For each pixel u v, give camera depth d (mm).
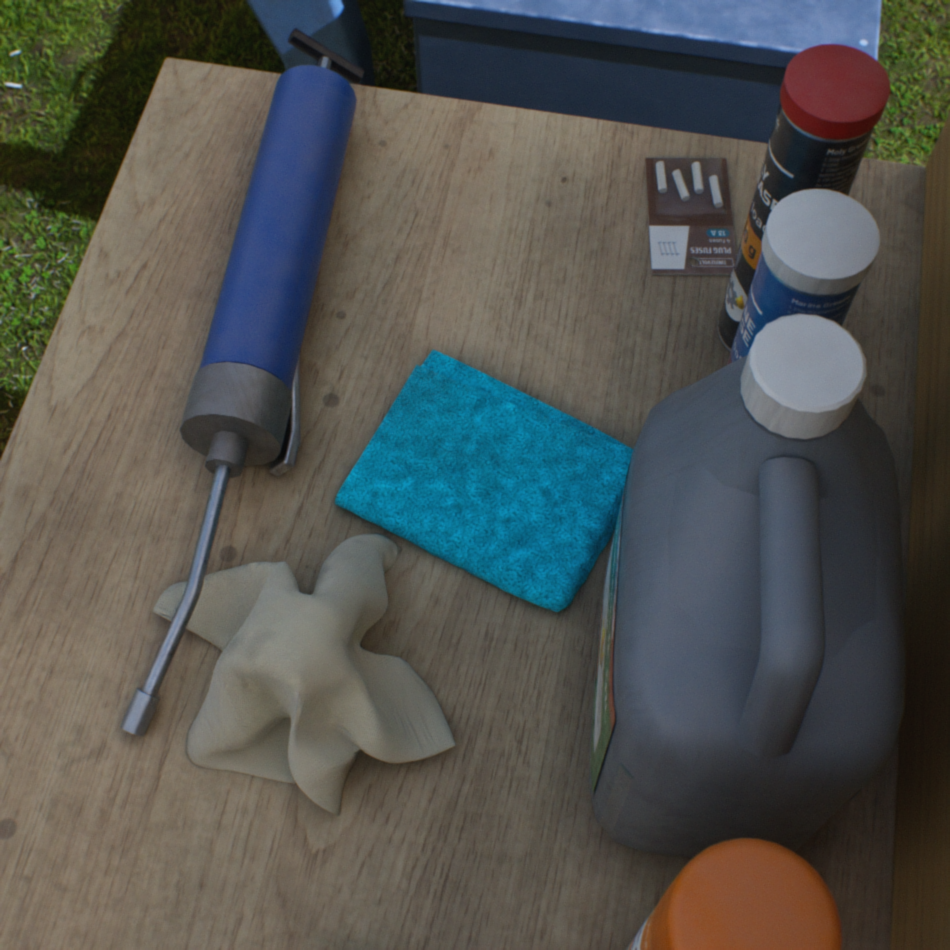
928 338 864
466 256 931
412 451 842
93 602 810
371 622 776
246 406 801
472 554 810
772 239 644
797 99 686
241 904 727
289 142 901
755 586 574
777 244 642
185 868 736
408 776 759
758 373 545
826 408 538
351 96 949
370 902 727
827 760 561
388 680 765
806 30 1386
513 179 963
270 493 844
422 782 757
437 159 972
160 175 966
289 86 931
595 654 793
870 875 732
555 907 725
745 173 964
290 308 848
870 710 563
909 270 923
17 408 1872
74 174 2068
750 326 703
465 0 1409
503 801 752
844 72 694
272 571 783
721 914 469
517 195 956
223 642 795
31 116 2126
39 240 2004
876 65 696
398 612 806
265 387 812
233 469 812
